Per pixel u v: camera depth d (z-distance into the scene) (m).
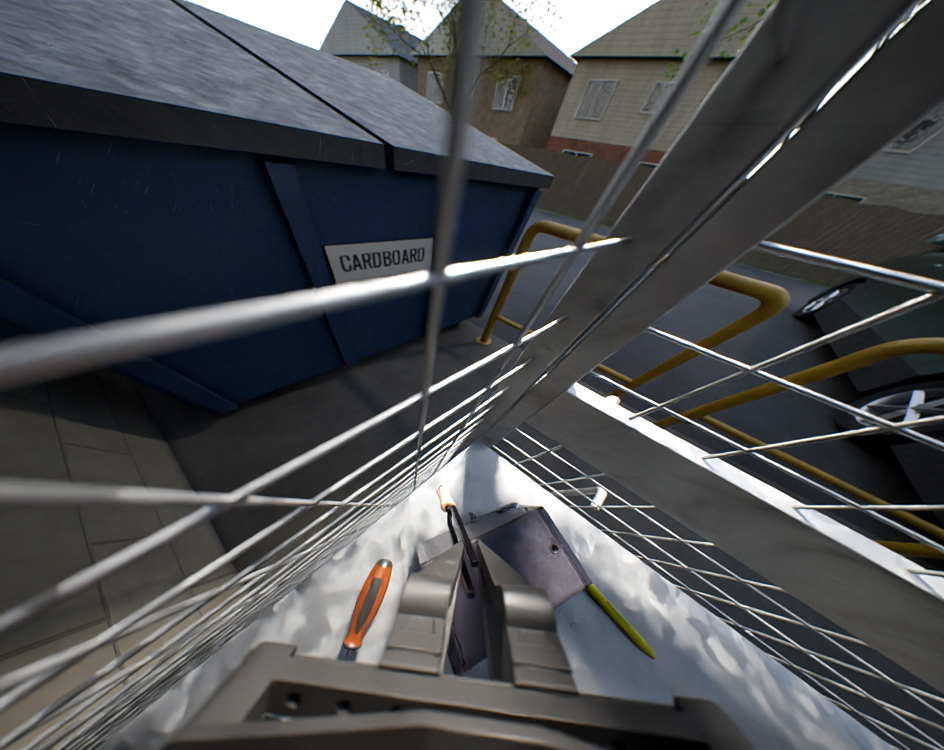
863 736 0.222
